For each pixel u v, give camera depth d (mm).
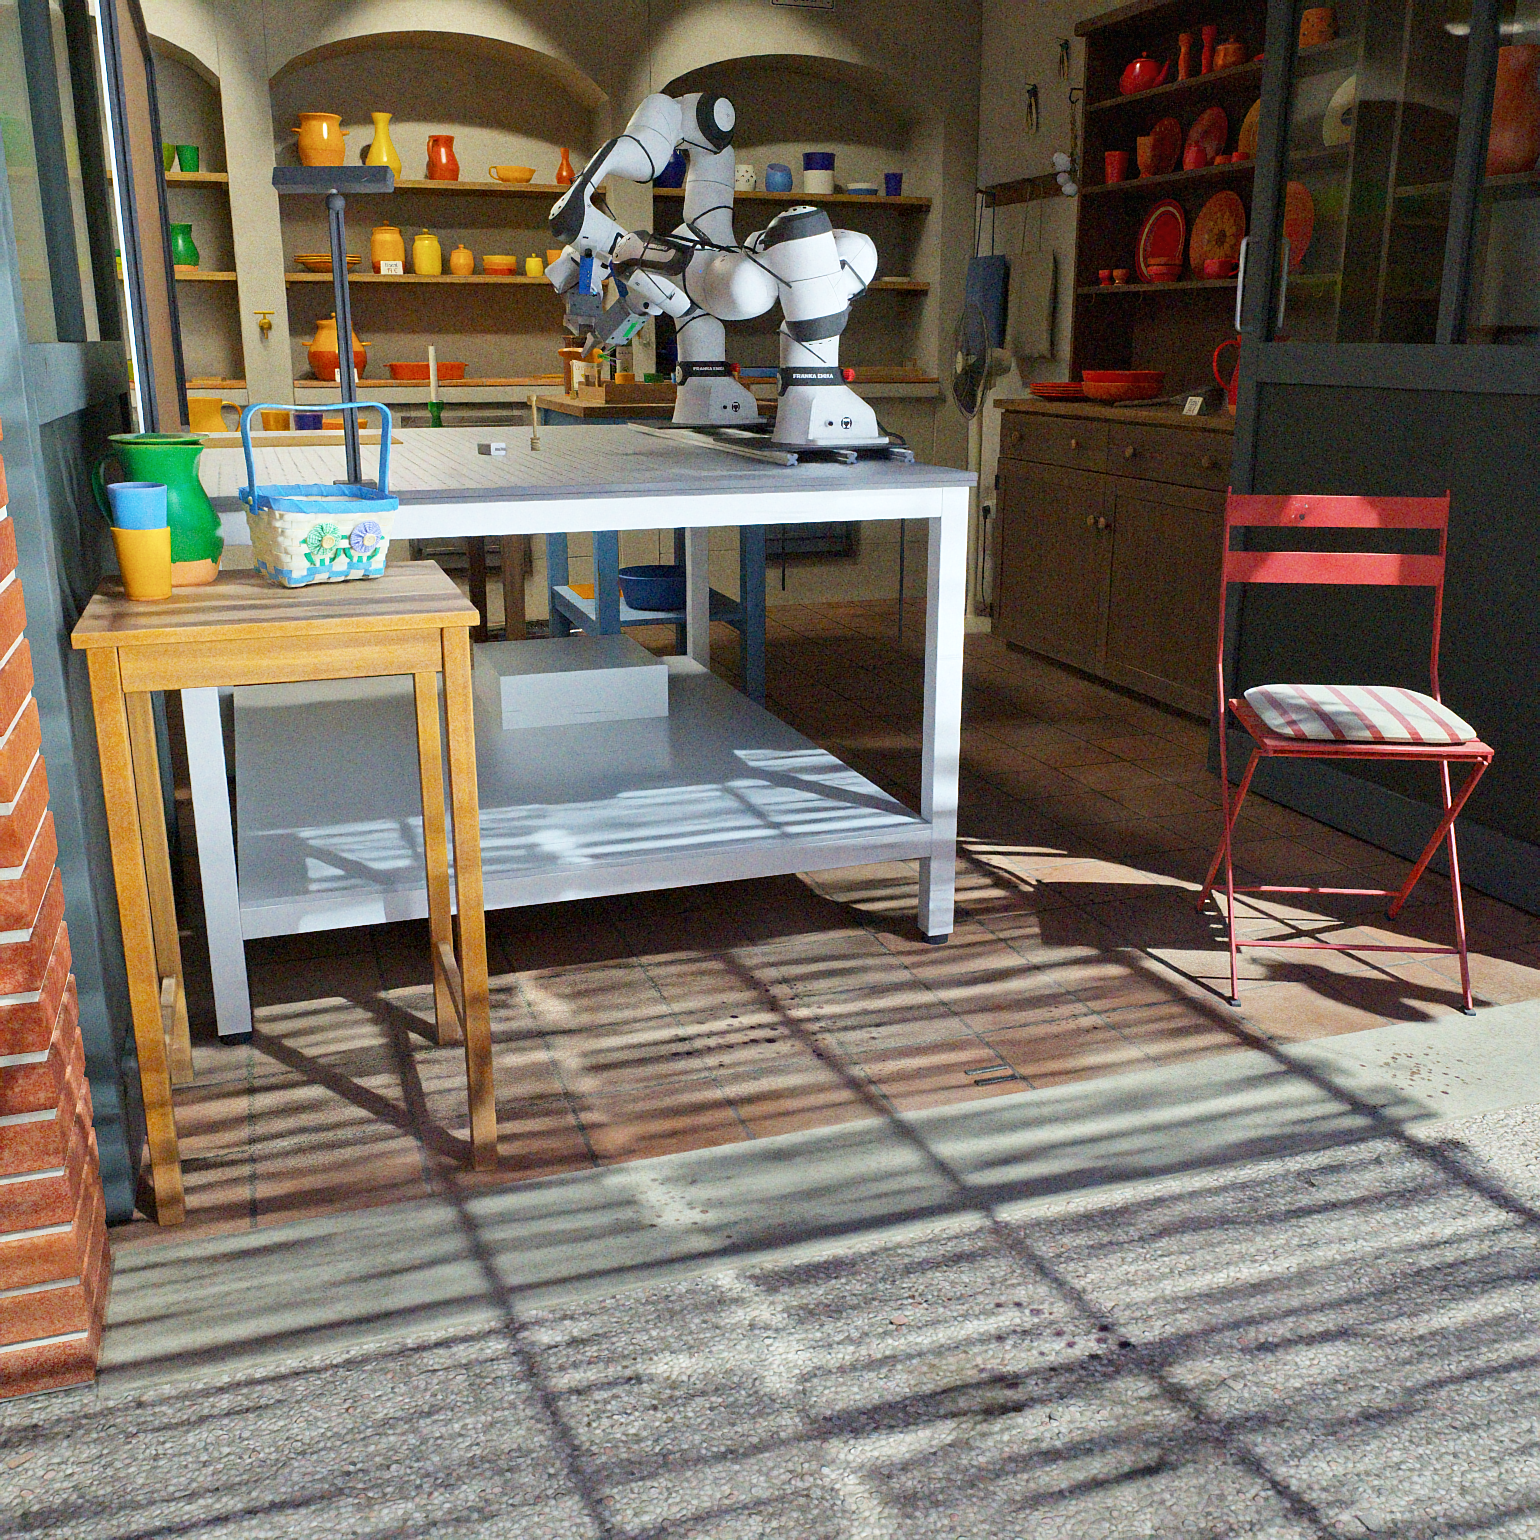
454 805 1859
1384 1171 2013
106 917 1975
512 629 4108
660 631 5675
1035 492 4857
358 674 1785
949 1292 1758
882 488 2473
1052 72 5433
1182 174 4353
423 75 5616
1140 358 5035
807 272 2436
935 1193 1949
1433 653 2691
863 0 5715
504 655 3500
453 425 5566
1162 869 3145
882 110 6225
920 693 4696
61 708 1691
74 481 2029
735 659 5185
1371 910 2921
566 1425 1540
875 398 6143
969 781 3766
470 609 1804
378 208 5683
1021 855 3229
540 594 5890
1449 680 3041
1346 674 3325
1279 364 3417
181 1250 1821
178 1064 2225
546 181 5859
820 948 2735
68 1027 1614
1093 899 2976
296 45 5120
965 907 2933
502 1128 2109
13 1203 1508
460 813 1864
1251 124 4356
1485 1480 1465
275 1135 2088
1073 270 5419
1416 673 3125
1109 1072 2275
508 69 5709
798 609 6141
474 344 5926
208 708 2210
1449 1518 1418
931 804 2676
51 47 2052
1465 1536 1397
